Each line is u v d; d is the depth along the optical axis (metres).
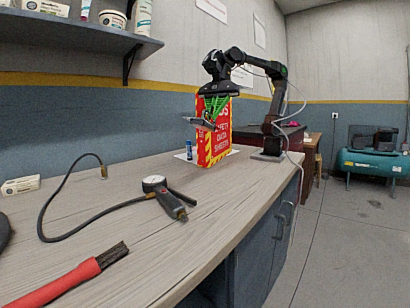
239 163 0.635
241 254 0.313
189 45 0.901
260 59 0.609
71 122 0.469
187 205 0.338
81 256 0.163
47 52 0.378
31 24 0.245
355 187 1.813
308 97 2.416
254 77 1.586
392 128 1.518
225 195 0.385
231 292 0.311
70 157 0.468
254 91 1.597
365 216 1.222
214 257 0.201
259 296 0.491
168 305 0.133
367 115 1.877
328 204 1.541
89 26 0.340
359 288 0.594
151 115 0.746
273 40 2.014
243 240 0.314
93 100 0.530
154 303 0.122
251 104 1.557
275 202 0.472
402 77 1.517
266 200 0.355
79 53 0.466
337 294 0.600
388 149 1.508
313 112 2.390
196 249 0.212
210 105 0.473
